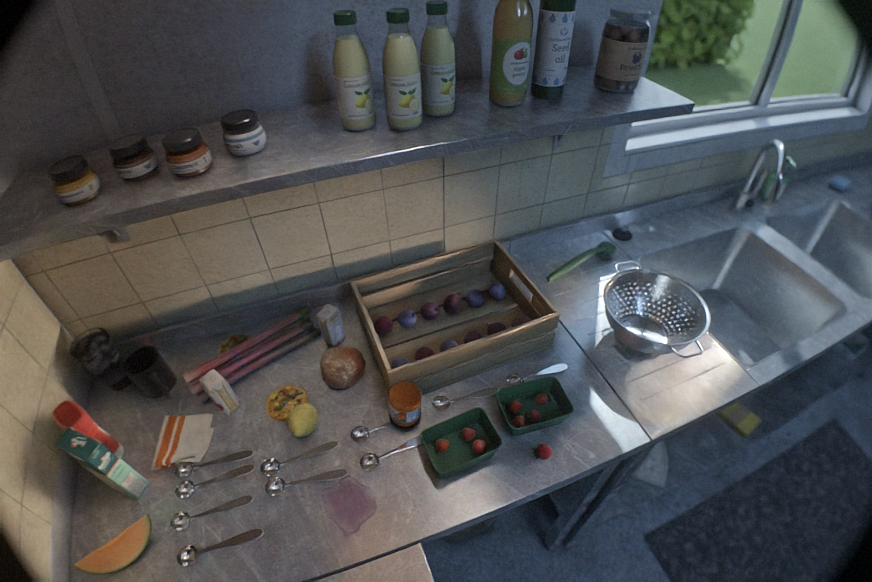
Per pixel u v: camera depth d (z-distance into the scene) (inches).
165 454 32.58
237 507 29.87
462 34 32.29
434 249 45.97
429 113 28.87
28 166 26.66
